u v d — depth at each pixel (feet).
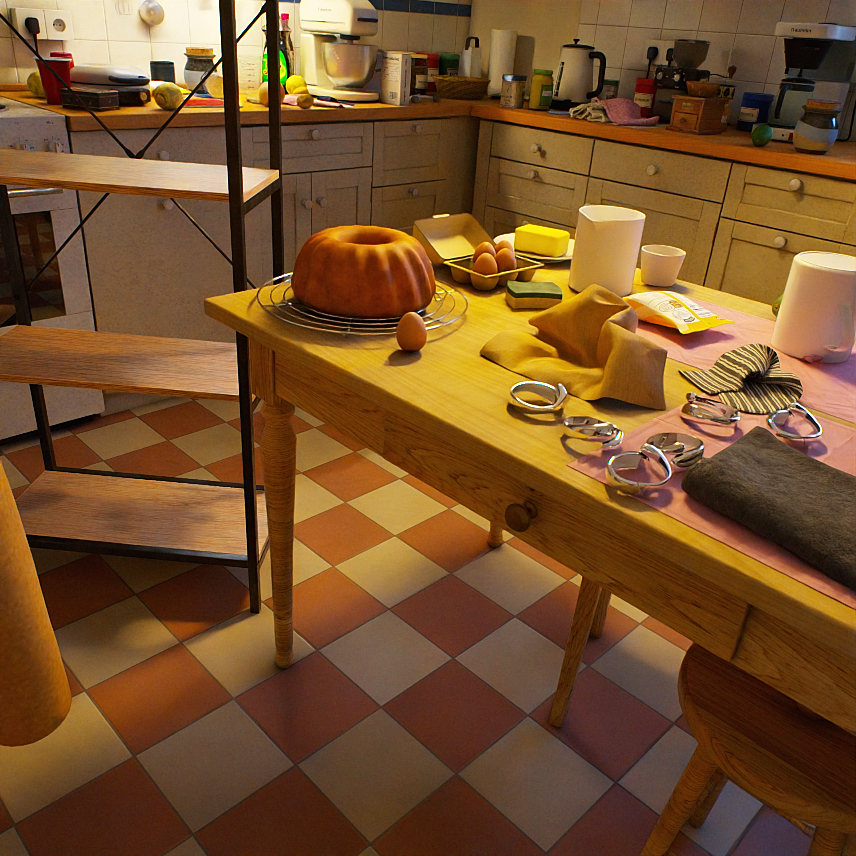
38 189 6.476
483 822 4.263
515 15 11.286
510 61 11.050
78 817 4.143
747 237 7.845
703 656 3.402
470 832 4.206
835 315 3.670
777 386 3.452
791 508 2.376
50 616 5.471
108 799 4.247
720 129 8.704
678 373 3.560
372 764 4.551
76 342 5.498
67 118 6.639
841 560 2.226
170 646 5.287
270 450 4.351
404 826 4.213
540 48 11.146
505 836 4.198
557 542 2.907
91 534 5.579
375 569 6.162
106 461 7.353
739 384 3.391
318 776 4.457
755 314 4.409
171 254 7.774
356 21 8.709
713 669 3.335
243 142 7.867
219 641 5.357
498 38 10.898
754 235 7.790
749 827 4.337
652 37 9.922
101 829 4.091
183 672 5.088
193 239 7.880
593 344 3.550
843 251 7.248
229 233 8.140
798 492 2.466
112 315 7.580
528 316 4.137
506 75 9.552
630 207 8.700
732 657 2.518
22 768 4.385
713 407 3.193
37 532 5.560
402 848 4.101
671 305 4.029
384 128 9.042
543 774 4.562
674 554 2.397
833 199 7.205
